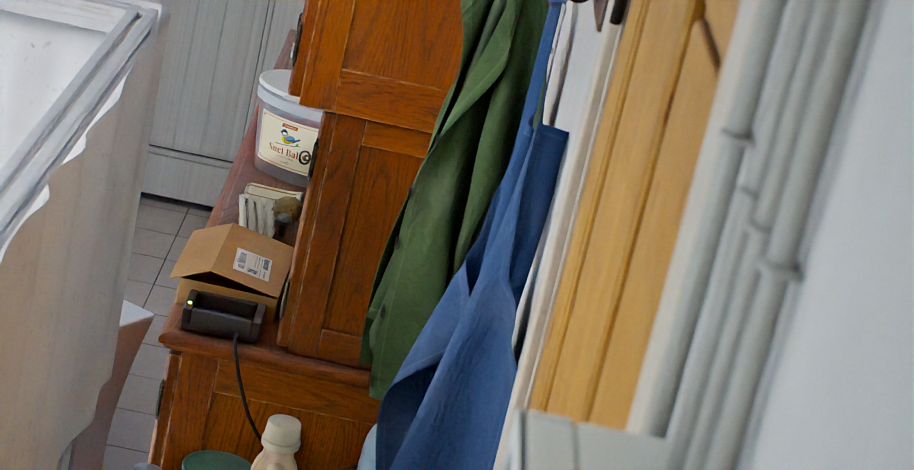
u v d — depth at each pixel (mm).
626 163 2032
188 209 6537
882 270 939
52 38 3167
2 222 2226
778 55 1313
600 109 2316
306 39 3345
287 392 3548
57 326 2557
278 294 3632
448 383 2748
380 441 2879
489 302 2703
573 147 2397
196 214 6510
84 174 2592
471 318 2715
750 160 1332
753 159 1210
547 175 2670
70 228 2504
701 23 1753
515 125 2984
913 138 934
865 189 1005
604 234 2088
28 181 2347
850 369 958
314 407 3555
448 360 2738
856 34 1056
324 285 3494
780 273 1094
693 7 1792
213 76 6425
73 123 2562
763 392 1139
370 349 3198
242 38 6381
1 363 2284
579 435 1325
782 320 1130
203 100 6450
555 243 2383
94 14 3093
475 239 2998
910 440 837
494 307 2703
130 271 5980
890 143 975
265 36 6360
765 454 1101
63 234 2484
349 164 3423
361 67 3356
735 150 1323
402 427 2874
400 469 2795
